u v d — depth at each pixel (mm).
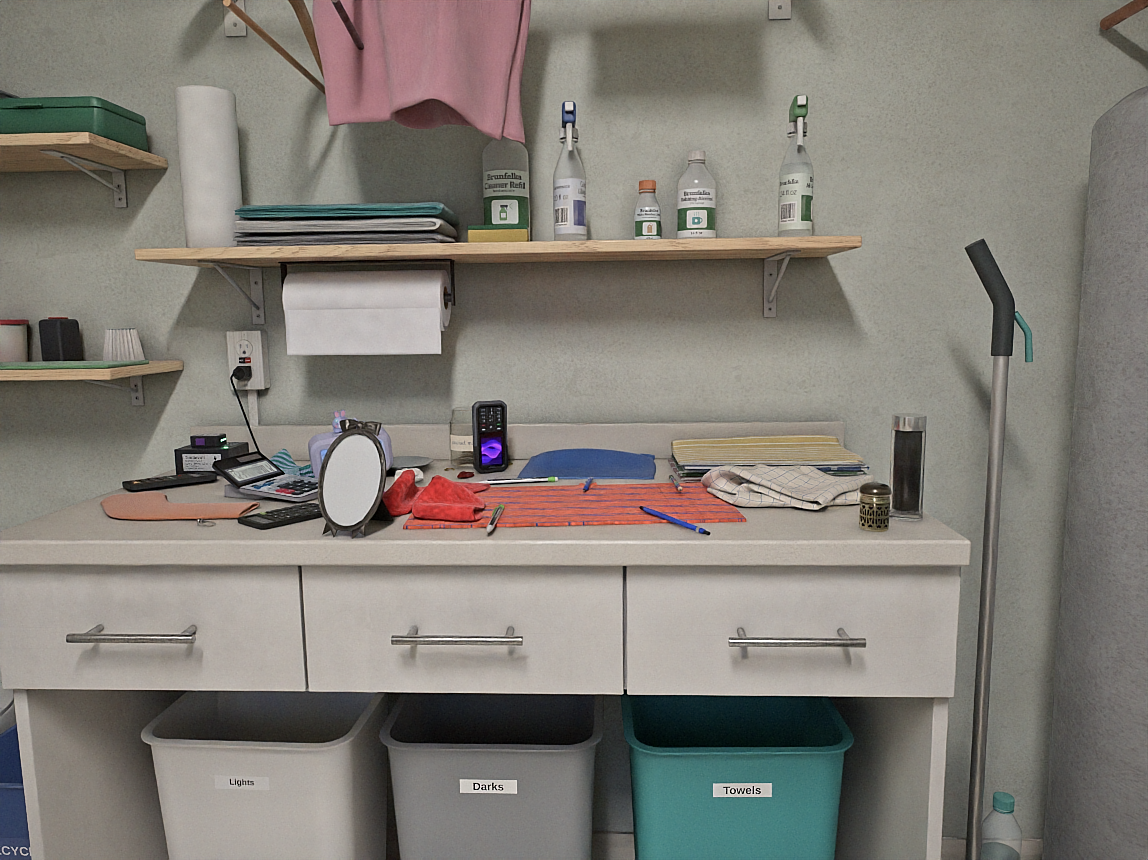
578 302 1628
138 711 1445
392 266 1636
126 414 1703
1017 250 1574
